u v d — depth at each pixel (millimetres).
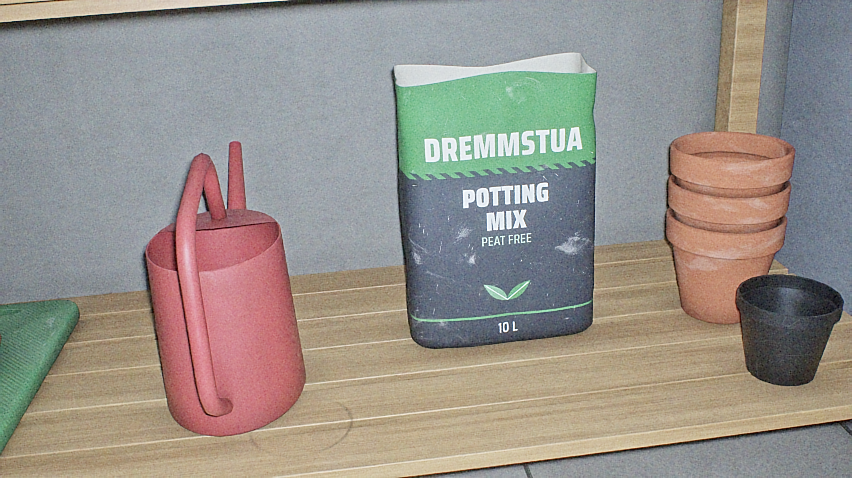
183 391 907
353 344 1103
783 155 1057
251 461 871
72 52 1196
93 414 972
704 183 1016
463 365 1035
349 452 877
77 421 959
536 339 1088
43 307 1197
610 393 966
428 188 988
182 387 906
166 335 897
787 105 1326
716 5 1291
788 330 909
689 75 1328
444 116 959
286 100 1262
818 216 1268
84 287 1331
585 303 1076
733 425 894
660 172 1384
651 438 886
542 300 1057
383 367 1041
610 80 1314
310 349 1098
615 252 1347
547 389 973
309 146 1293
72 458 909
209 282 853
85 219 1290
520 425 907
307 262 1363
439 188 988
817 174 1260
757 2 1230
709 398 935
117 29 1193
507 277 1040
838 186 1208
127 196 1285
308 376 1030
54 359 1087
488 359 1046
